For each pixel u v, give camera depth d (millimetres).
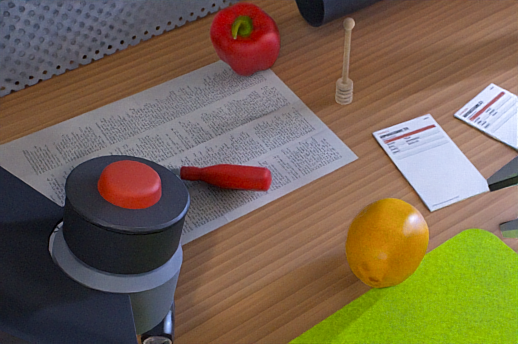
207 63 914
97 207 488
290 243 729
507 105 854
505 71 897
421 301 680
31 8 821
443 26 957
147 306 533
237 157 808
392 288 690
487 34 944
